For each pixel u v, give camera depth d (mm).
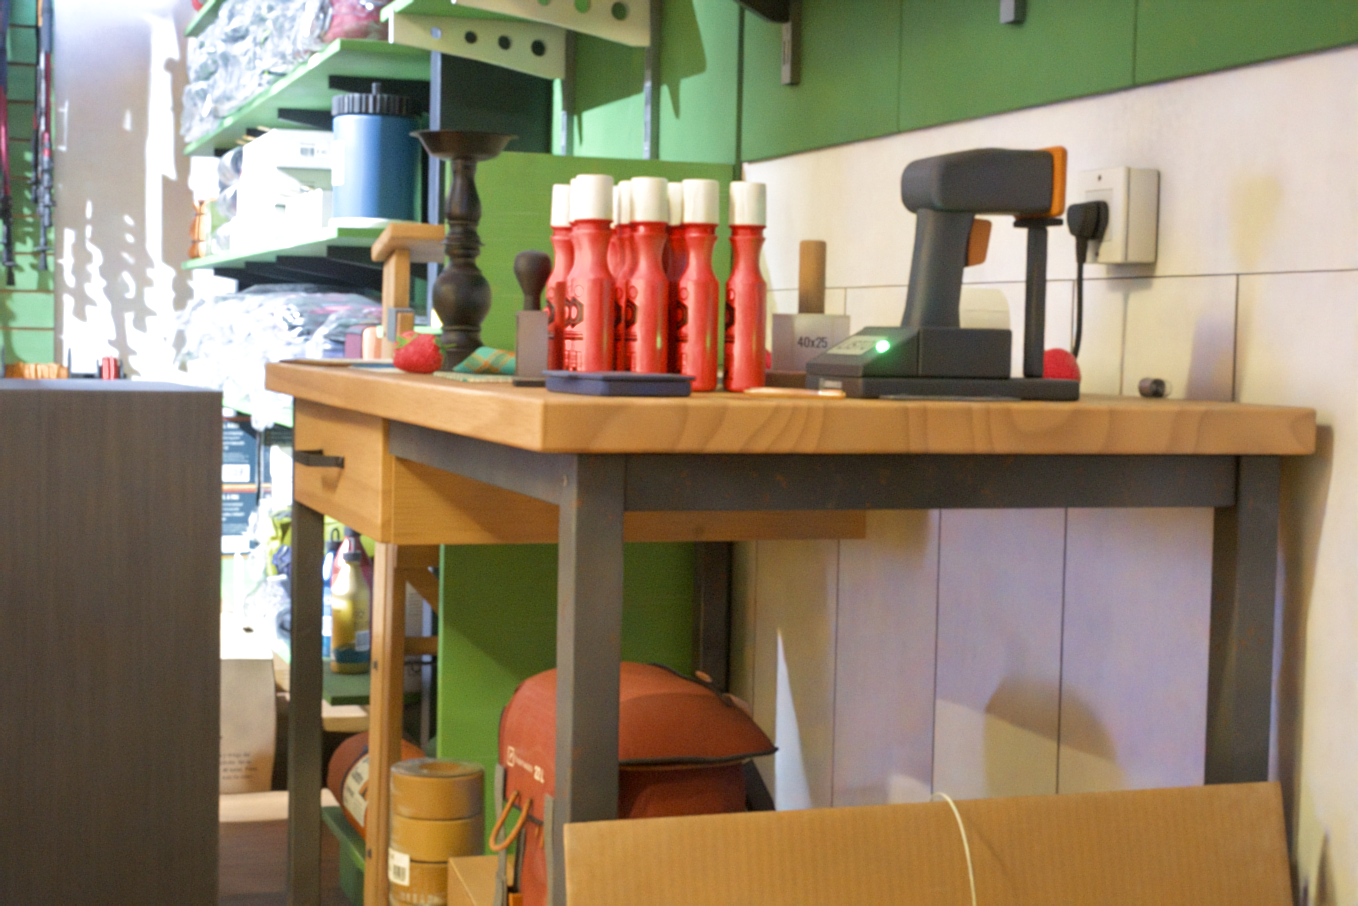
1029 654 1931
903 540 2185
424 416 1617
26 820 2732
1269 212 1581
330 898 3282
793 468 1392
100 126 5597
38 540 2716
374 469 1949
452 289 2005
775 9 2419
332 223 3496
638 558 2612
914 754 2160
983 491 1440
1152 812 1449
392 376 1834
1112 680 1793
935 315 1502
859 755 2290
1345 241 1496
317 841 2436
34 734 2729
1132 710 1763
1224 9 1622
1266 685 1522
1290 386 1556
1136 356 1758
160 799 2797
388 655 2584
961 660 2060
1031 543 1927
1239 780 1519
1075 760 1852
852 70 2288
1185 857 1451
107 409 2739
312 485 2278
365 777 3042
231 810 3862
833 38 2337
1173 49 1689
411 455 1827
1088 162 1832
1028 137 1934
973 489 1438
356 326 3571
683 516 2026
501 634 2559
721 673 2592
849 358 1482
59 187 5572
